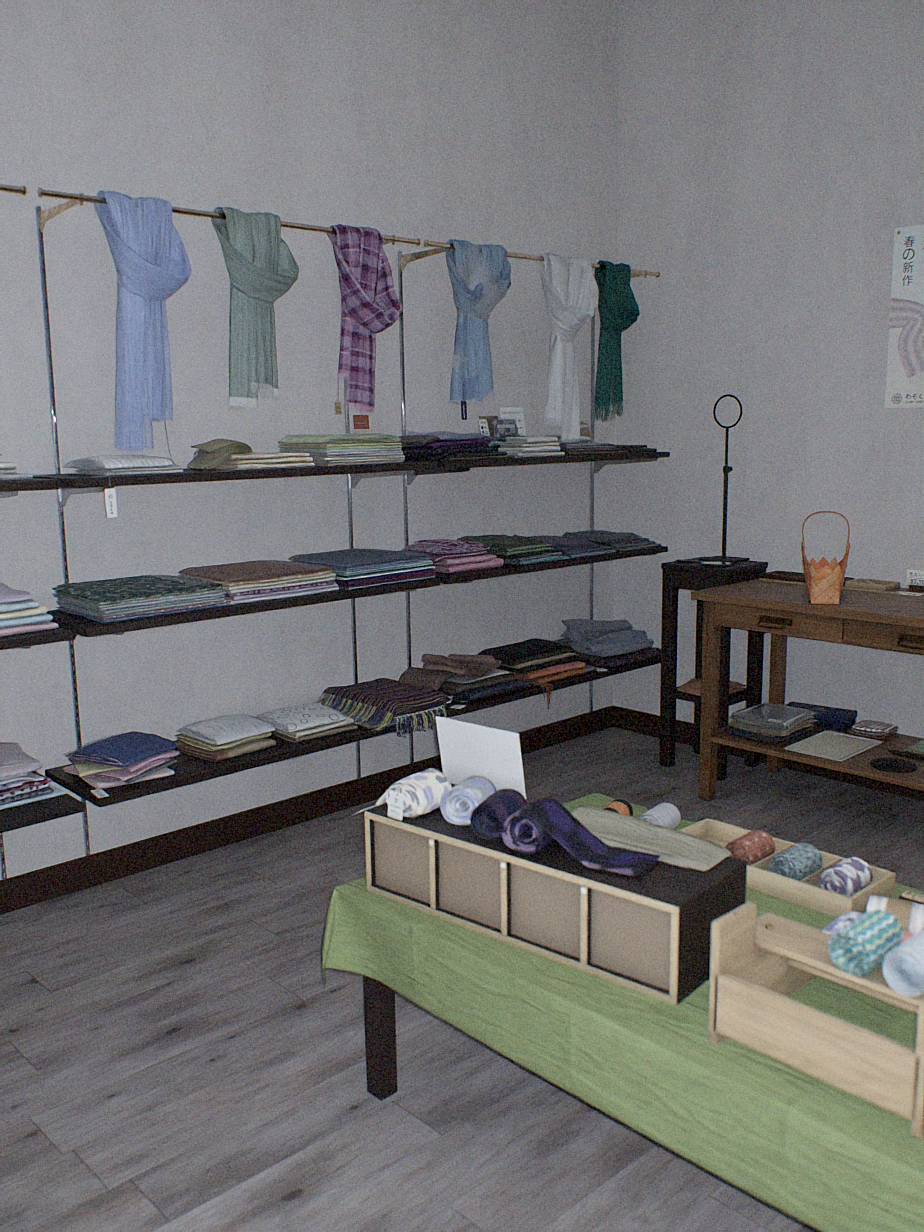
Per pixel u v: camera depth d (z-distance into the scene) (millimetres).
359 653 3823
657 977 1706
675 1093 1551
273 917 3001
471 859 1934
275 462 3181
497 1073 2261
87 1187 1932
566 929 1813
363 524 3769
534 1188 1916
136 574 3214
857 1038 1398
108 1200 1899
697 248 4223
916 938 1473
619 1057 1622
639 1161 1982
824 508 3976
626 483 4624
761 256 4029
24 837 3073
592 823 1963
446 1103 2163
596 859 1823
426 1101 2170
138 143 3064
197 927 2947
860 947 1485
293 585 3220
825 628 3444
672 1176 1940
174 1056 2338
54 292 2953
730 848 2196
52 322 2959
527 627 4399
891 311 3700
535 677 4007
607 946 1762
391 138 3659
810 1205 1408
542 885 1834
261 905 3078
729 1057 1536
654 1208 1861
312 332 3535
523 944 1865
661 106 4257
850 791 3947
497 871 1897
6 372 2891
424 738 4083
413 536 3931
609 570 4713
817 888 1988
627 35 4328
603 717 4784
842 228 3789
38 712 3059
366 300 3255
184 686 3366
